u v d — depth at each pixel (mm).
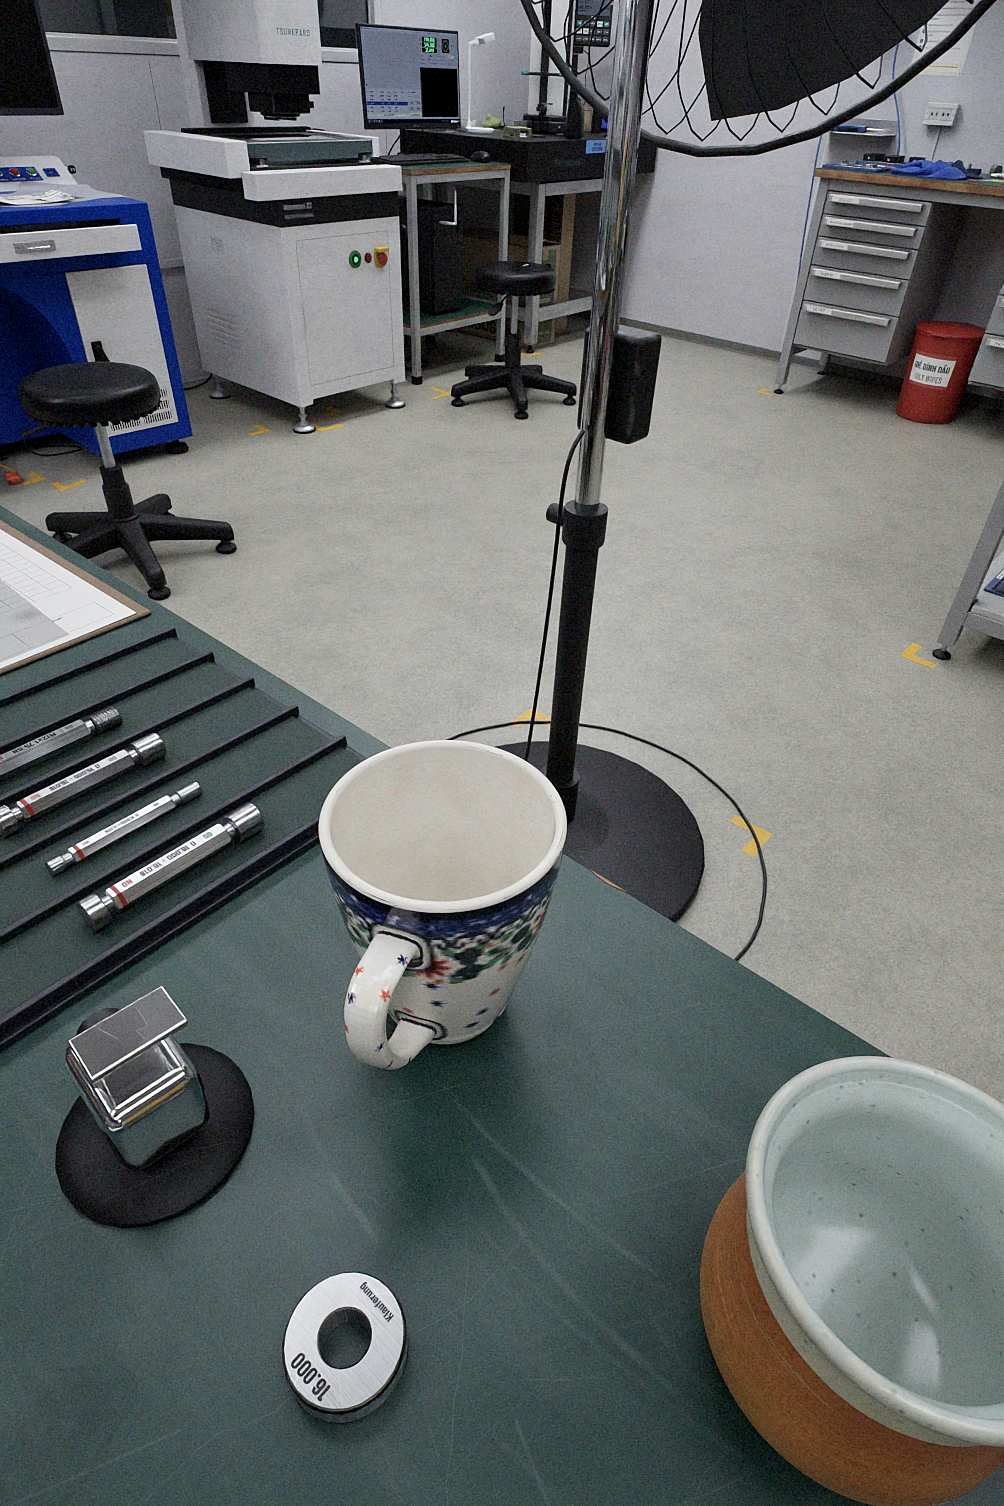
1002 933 1460
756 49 930
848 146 3731
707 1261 261
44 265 2493
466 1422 261
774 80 934
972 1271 268
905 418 3673
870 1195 293
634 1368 273
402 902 276
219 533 2422
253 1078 346
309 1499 246
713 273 4360
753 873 1549
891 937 1445
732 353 4442
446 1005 321
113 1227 301
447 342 4413
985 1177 248
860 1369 192
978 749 1863
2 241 2305
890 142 3626
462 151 3825
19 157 2772
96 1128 320
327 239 2979
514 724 1873
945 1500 223
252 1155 322
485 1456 255
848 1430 213
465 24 3987
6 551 690
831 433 3493
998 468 3241
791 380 4084
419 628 2178
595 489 1154
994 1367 253
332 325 3146
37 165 2775
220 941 399
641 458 3190
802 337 3722
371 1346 265
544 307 4266
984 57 3308
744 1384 237
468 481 2955
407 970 303
